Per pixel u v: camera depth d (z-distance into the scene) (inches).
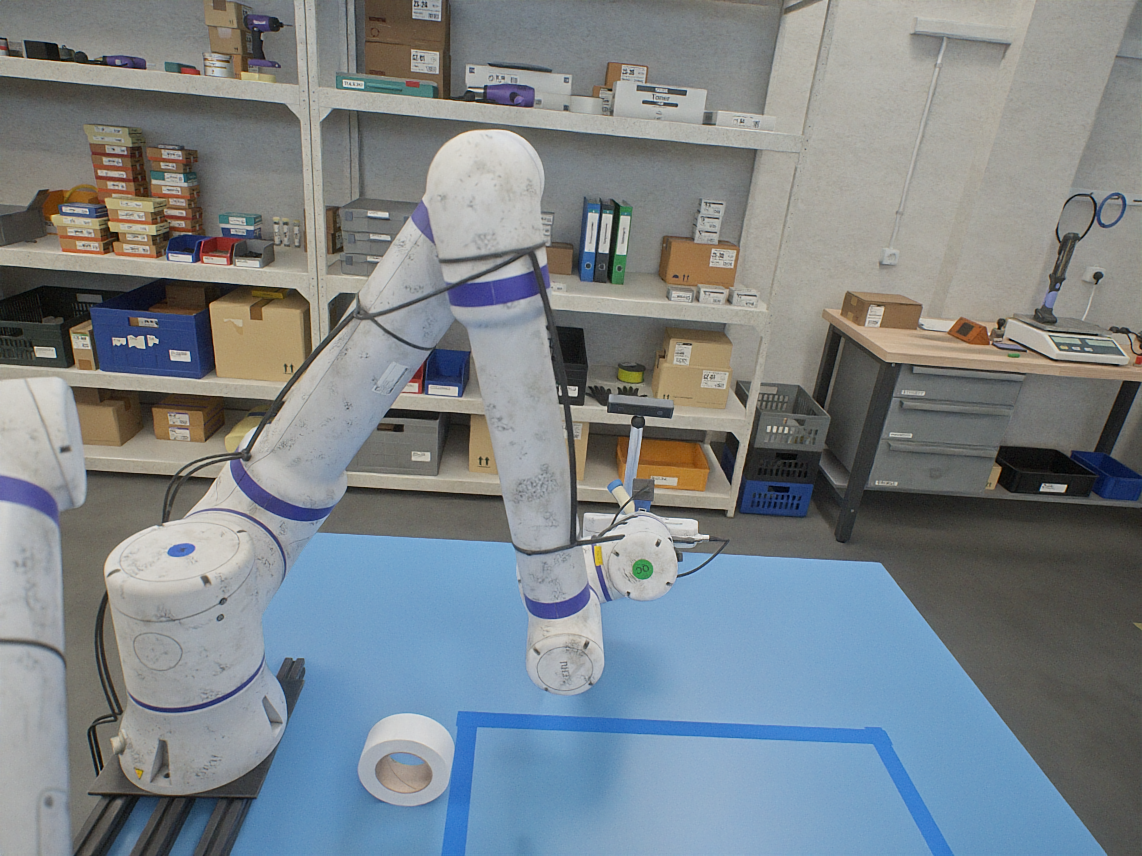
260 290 113.95
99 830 32.32
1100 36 113.34
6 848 16.62
